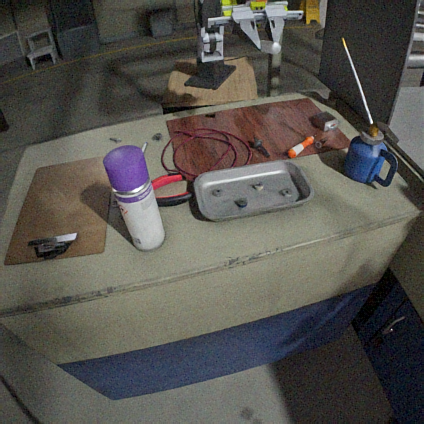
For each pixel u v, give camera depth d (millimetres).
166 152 803
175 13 4325
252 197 672
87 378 859
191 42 4039
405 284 851
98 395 1196
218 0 873
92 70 3608
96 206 678
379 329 1030
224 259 574
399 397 930
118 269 568
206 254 583
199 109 946
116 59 3797
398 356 924
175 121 900
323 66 1037
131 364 842
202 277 596
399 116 891
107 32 4258
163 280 553
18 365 1268
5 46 3751
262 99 973
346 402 1133
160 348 801
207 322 750
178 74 1166
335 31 904
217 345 884
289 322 898
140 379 960
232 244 596
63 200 698
